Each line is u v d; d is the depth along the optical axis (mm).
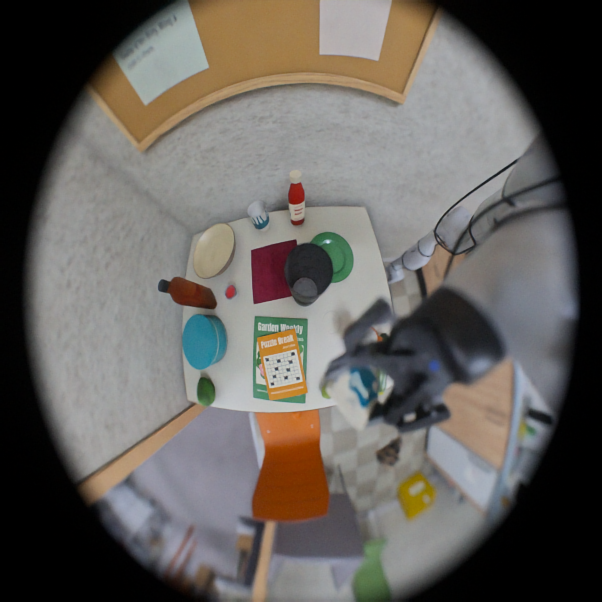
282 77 112
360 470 780
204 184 302
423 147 209
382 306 84
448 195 342
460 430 431
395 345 80
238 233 459
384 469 755
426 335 65
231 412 941
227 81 97
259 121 192
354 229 456
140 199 206
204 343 308
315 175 366
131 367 174
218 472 760
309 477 338
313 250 242
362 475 762
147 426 163
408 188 376
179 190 278
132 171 140
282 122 204
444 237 204
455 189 297
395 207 496
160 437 183
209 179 294
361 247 440
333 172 356
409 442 805
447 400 647
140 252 235
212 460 795
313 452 452
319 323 390
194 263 377
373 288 409
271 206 480
